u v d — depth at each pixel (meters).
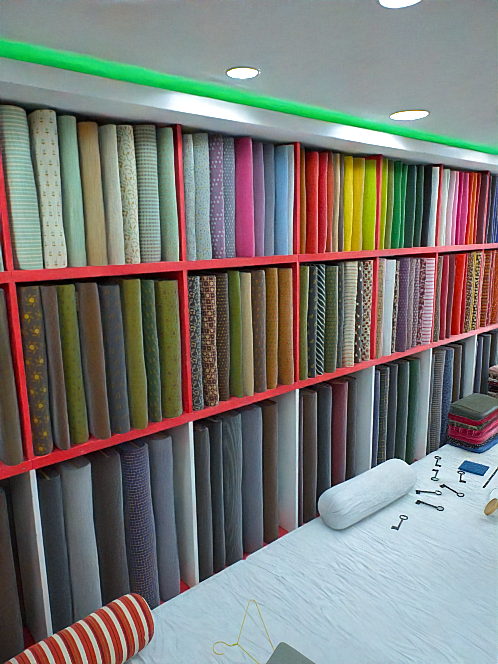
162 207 1.813
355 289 2.558
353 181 2.489
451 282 3.208
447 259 3.139
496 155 3.059
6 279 1.473
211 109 1.678
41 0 1.042
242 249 2.064
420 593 2.031
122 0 1.048
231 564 2.314
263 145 2.088
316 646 1.779
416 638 1.807
